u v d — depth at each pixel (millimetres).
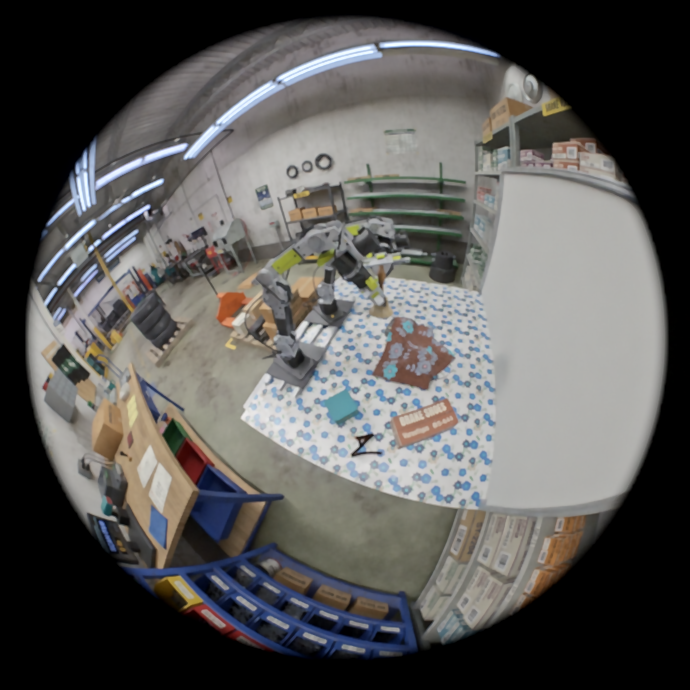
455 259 2731
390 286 1173
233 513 696
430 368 655
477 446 469
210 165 2499
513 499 218
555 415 213
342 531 796
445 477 432
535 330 373
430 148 1584
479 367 672
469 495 365
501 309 657
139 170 1401
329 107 1375
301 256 421
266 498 810
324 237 384
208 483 845
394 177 1969
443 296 1027
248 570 330
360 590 392
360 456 539
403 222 2707
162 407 1646
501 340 623
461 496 372
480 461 431
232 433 1389
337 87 1045
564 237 199
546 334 313
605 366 96
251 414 698
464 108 814
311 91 1132
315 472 1123
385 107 1241
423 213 2229
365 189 2480
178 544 301
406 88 859
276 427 648
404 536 709
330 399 654
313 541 748
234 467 1162
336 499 969
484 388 605
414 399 646
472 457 449
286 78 568
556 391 233
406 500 893
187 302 3899
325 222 3213
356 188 2512
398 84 829
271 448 1279
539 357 335
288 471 1140
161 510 261
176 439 1120
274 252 4230
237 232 3542
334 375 781
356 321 990
